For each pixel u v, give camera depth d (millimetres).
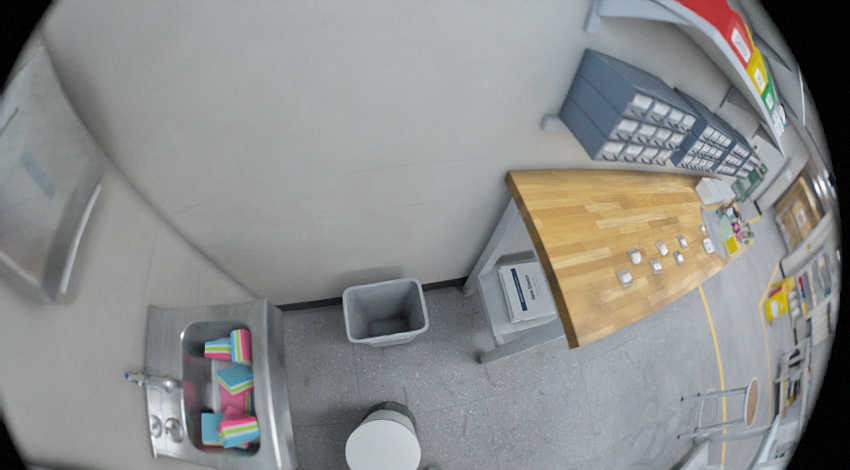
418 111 509
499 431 1144
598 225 639
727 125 433
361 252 994
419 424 1172
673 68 353
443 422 1176
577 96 453
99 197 326
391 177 675
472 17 331
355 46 360
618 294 545
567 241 611
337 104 459
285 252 895
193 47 260
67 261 199
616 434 1059
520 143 626
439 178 709
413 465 746
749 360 1036
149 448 315
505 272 1187
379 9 306
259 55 326
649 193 719
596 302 537
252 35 289
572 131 509
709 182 736
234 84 357
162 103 319
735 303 1378
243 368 559
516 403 1210
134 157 383
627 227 641
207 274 809
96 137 279
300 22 297
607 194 696
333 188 670
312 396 1219
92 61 143
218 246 774
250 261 900
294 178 608
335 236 868
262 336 521
